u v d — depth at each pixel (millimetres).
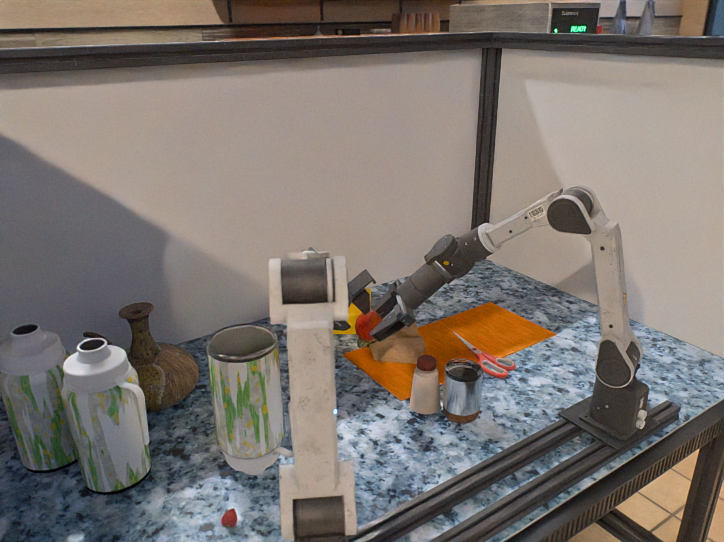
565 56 1548
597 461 1039
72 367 942
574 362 1377
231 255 1478
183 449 1115
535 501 960
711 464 1408
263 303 1574
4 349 994
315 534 743
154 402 1176
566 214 1000
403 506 940
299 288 710
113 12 4108
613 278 1013
